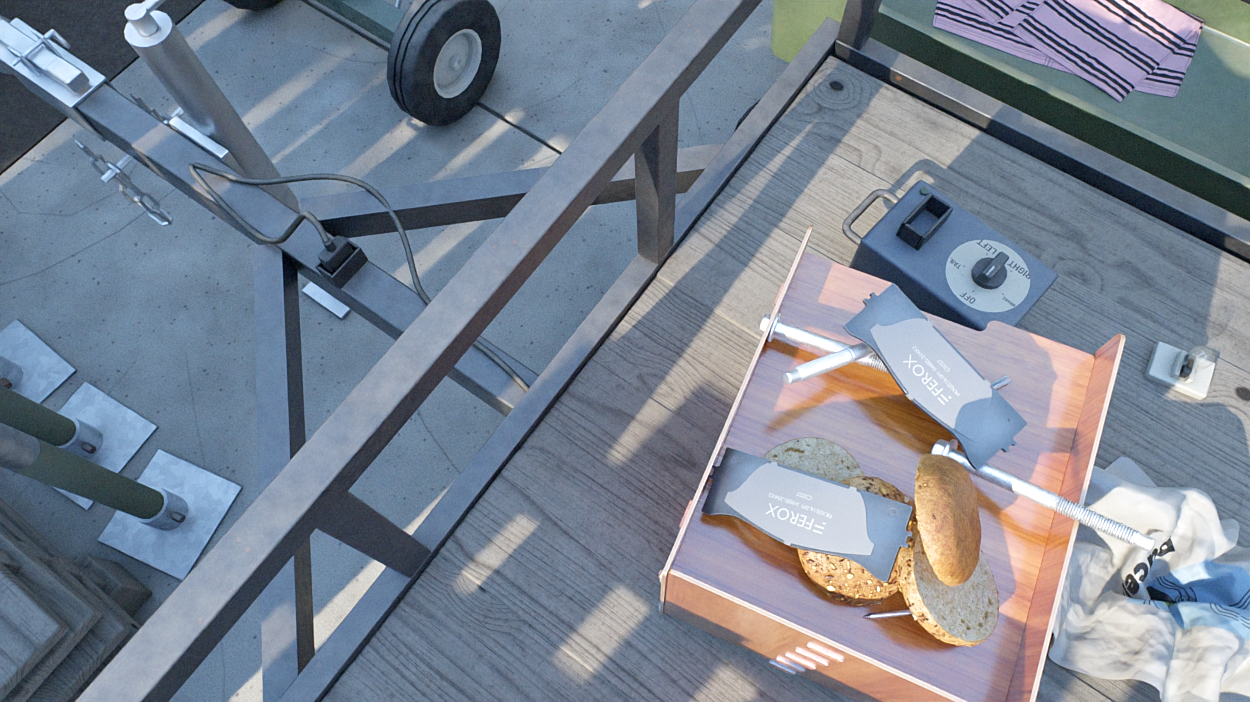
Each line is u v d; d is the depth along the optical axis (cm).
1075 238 99.9
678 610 77.0
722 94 171.7
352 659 83.9
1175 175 112.0
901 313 64.6
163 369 151.5
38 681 106.7
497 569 86.7
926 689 56.4
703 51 73.7
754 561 63.3
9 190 167.0
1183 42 138.3
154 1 96.2
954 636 56.4
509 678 82.9
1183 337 94.8
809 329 70.5
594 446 91.6
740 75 173.4
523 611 85.0
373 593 85.1
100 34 181.7
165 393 149.7
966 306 87.3
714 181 102.8
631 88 71.6
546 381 93.4
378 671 83.5
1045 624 57.8
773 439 66.9
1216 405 91.5
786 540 59.0
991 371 68.6
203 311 155.7
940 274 88.8
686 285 98.6
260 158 119.4
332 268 100.8
